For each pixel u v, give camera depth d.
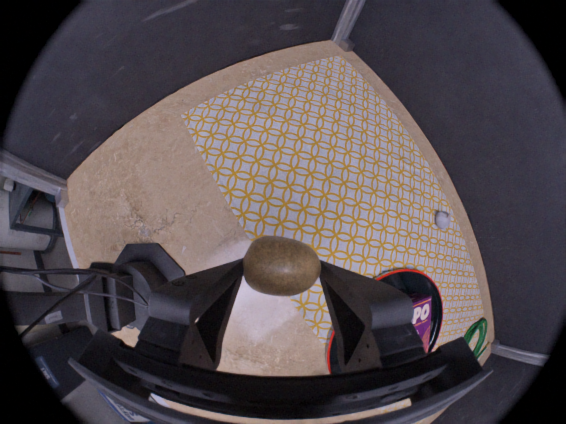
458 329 0.448
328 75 0.506
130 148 0.398
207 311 0.100
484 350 0.439
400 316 0.065
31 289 0.556
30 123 0.129
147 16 0.187
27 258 0.627
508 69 0.165
